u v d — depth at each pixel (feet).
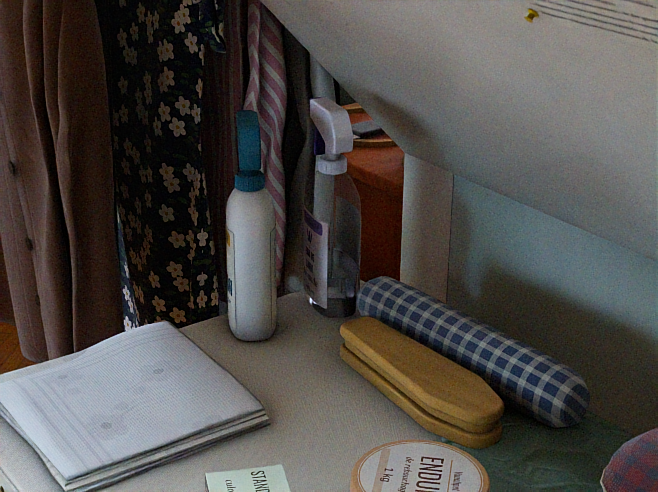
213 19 4.446
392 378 3.992
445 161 4.851
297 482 3.563
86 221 4.438
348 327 4.207
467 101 3.903
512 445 3.737
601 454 3.692
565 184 4.029
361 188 5.778
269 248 4.244
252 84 4.730
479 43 3.330
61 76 4.131
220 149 5.100
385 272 5.781
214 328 4.480
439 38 3.514
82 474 3.494
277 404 3.977
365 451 3.721
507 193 4.660
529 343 4.818
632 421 4.437
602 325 4.449
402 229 5.346
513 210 4.706
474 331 4.034
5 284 5.551
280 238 5.024
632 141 3.238
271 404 3.977
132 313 5.806
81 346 4.643
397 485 3.048
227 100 4.913
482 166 4.536
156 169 4.983
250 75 4.739
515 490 3.507
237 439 3.777
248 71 4.904
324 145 4.539
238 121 4.190
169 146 4.874
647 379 4.323
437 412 3.793
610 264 4.339
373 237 5.794
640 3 2.462
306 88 4.898
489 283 4.937
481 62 3.464
